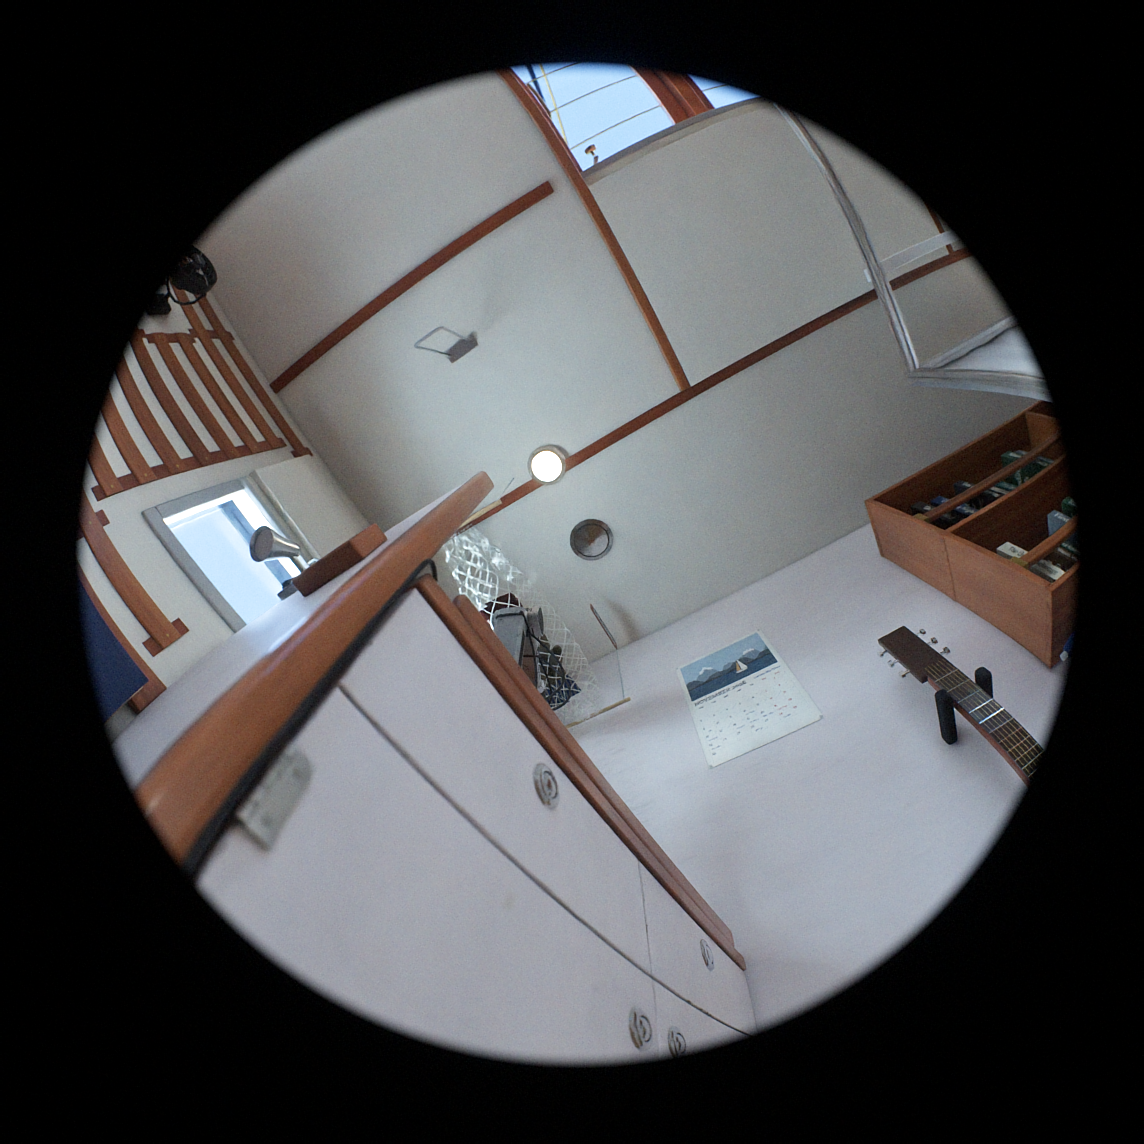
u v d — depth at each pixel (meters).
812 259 1.151
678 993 0.393
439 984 0.185
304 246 1.170
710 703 1.211
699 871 0.830
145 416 0.821
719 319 1.222
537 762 0.396
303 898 0.155
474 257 1.200
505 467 1.434
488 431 1.391
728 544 1.536
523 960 0.245
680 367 1.273
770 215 1.110
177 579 0.773
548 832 0.352
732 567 1.569
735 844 0.840
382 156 1.080
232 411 1.104
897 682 0.940
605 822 0.467
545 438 1.399
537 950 0.261
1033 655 0.773
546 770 0.394
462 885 0.238
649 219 1.122
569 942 0.294
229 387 1.138
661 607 1.629
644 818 1.009
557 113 1.802
